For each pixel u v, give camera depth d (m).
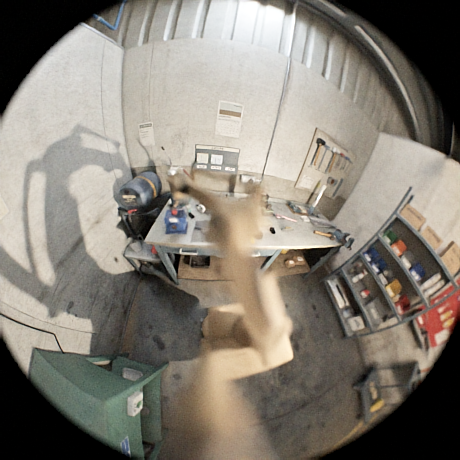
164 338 0.773
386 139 0.469
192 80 0.486
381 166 0.666
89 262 0.501
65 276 0.290
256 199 0.226
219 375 0.083
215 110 0.681
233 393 0.443
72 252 0.368
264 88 0.546
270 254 0.880
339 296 1.077
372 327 0.444
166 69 0.378
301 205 1.356
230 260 0.127
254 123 0.763
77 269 0.390
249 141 0.874
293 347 0.783
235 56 0.355
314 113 0.636
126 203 0.749
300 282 1.445
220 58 0.367
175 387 0.425
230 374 0.241
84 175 0.418
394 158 0.454
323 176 1.072
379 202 0.783
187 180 0.415
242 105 0.656
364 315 0.595
